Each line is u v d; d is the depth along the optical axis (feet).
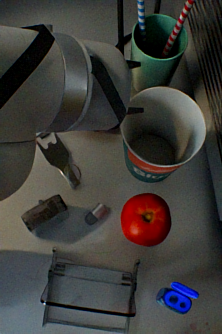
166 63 1.718
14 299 1.769
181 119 1.739
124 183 1.921
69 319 1.756
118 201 1.899
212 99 1.698
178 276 1.820
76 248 1.838
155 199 1.725
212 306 1.789
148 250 1.846
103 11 2.159
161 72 1.793
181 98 1.630
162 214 1.709
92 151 1.955
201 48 1.745
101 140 1.971
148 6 2.178
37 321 1.748
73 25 2.130
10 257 1.816
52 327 1.744
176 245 1.856
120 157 1.953
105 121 1.169
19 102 0.937
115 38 2.117
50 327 1.744
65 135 1.971
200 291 1.805
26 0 2.165
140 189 1.917
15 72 0.910
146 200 1.719
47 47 0.963
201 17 1.679
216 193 1.806
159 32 1.863
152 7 2.178
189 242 1.861
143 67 1.789
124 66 1.174
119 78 1.152
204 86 1.783
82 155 1.949
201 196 1.918
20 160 0.951
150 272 1.821
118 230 1.865
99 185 1.915
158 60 1.690
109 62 1.140
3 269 1.801
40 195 1.894
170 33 1.838
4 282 1.787
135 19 2.153
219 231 1.878
